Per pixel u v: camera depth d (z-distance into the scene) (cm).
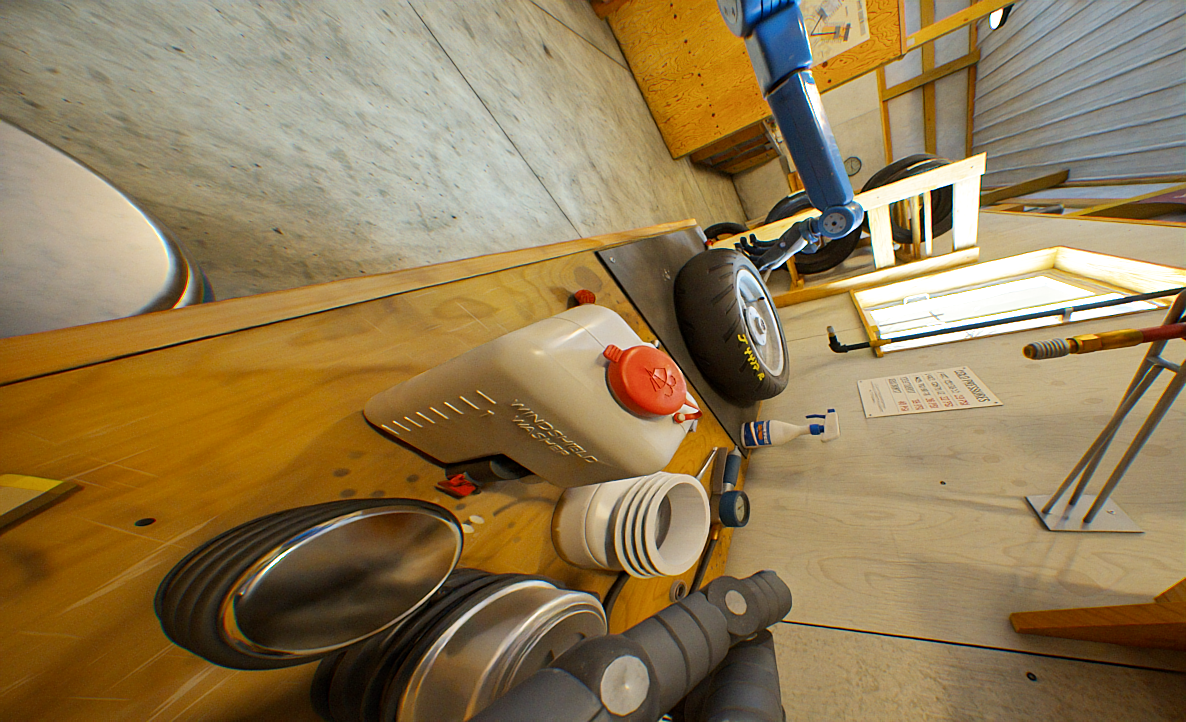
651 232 60.3
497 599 17.7
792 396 99.9
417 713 13.9
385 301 22.2
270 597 11.1
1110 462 52.1
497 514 25.5
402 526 14.5
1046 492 51.0
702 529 34.3
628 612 34.9
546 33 185.7
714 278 56.6
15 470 11.6
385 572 13.7
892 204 173.1
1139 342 26.1
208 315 15.9
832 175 61.1
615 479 18.8
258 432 16.4
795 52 50.7
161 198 63.0
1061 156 332.8
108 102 60.3
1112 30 252.8
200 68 70.9
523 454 18.4
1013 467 56.5
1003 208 249.2
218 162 70.2
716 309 55.4
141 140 62.5
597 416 15.4
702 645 9.4
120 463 13.2
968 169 132.8
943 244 208.2
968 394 76.0
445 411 16.5
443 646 15.3
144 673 12.7
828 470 68.9
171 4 69.4
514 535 26.3
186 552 14.0
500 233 128.5
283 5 85.7
